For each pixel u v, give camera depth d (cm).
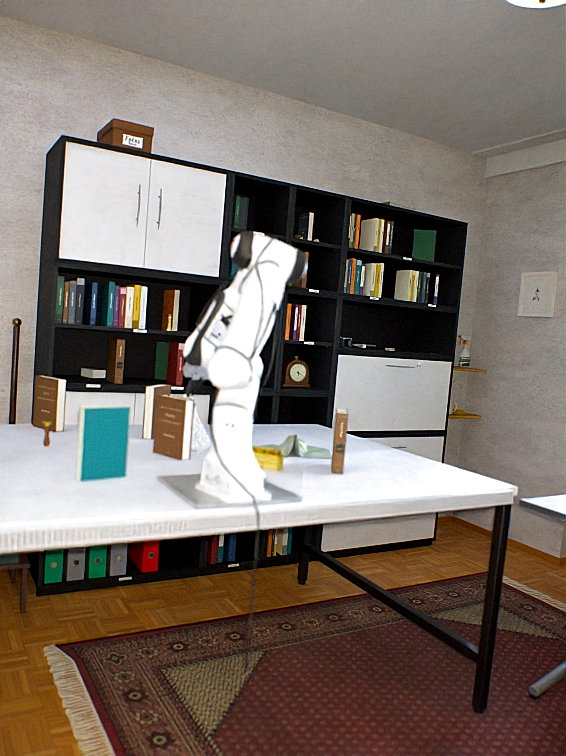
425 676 241.9
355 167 389.6
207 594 303.2
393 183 405.4
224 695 218.7
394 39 279.3
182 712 206.8
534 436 405.2
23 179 296.9
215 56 313.0
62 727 194.6
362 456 246.0
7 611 267.5
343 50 294.8
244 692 221.6
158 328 336.0
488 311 441.7
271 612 287.5
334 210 349.9
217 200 305.6
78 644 244.2
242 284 186.6
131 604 285.3
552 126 369.7
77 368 317.2
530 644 274.9
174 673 229.9
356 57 301.1
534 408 405.9
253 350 164.1
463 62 296.1
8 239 296.6
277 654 250.1
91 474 176.5
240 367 163.5
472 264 447.7
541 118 358.6
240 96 346.9
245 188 335.0
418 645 266.8
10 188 294.6
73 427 256.5
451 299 394.6
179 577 318.9
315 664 244.7
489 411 438.2
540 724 215.1
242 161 351.8
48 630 254.7
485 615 217.8
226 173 305.2
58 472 182.1
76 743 187.8
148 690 217.6
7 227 295.8
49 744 186.1
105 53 308.9
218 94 340.5
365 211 370.0
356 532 369.2
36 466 186.9
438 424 392.5
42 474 178.3
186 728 198.6
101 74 309.1
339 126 380.7
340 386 352.1
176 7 265.9
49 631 253.9
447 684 237.2
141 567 309.7
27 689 212.8
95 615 271.5
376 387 364.9
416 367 378.4
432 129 395.0
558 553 386.6
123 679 223.0
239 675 232.4
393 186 405.6
